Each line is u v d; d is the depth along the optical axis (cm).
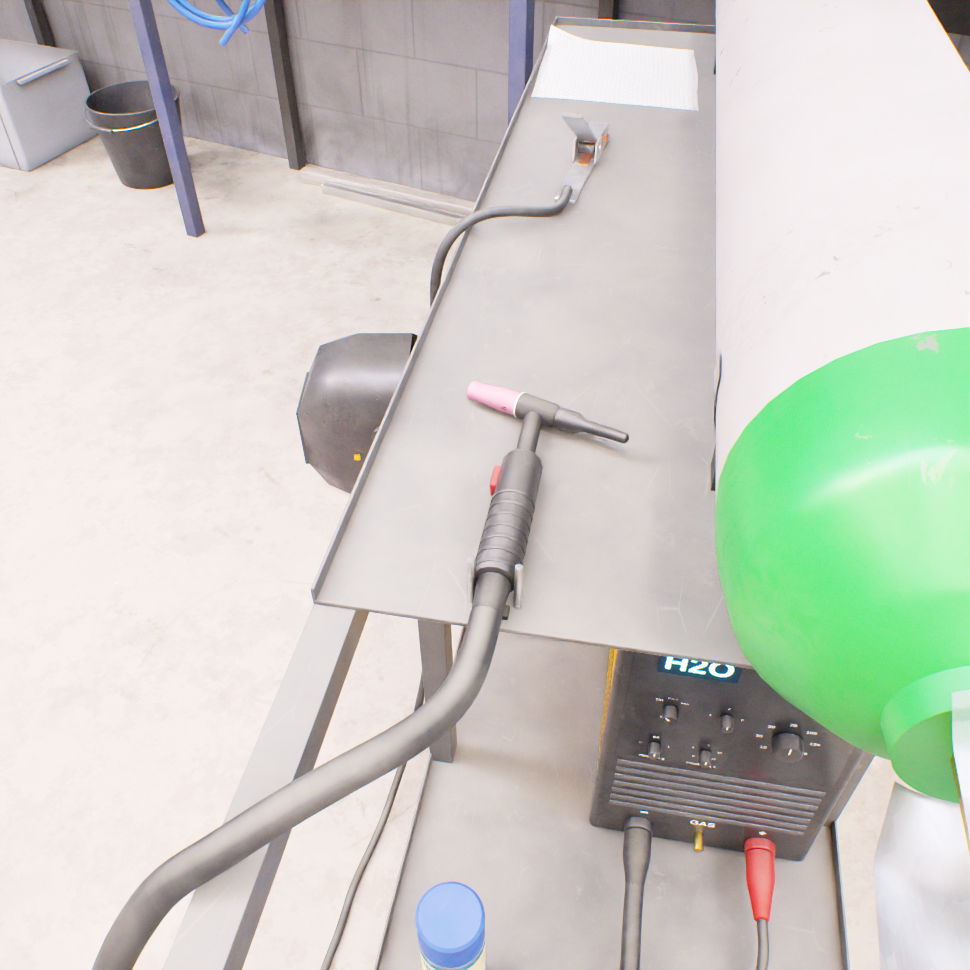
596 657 127.7
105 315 231.7
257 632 157.7
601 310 84.6
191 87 300.3
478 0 236.7
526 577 60.7
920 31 73.2
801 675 42.3
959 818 40.7
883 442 38.5
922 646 37.2
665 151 110.8
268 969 117.5
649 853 101.7
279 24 263.6
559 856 106.8
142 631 157.8
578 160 108.0
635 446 70.4
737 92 80.5
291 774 50.6
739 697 84.3
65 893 124.7
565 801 111.9
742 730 87.9
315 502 181.3
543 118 118.5
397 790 133.0
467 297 86.3
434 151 272.5
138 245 258.4
